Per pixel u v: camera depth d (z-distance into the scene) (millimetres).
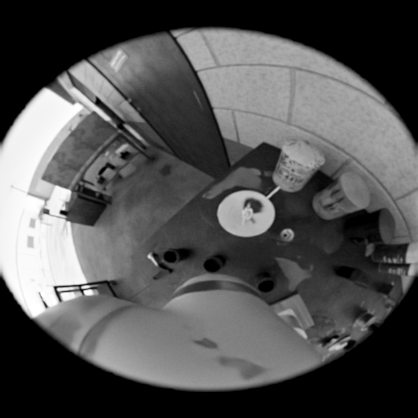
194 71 150
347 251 191
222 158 728
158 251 337
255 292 67
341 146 156
